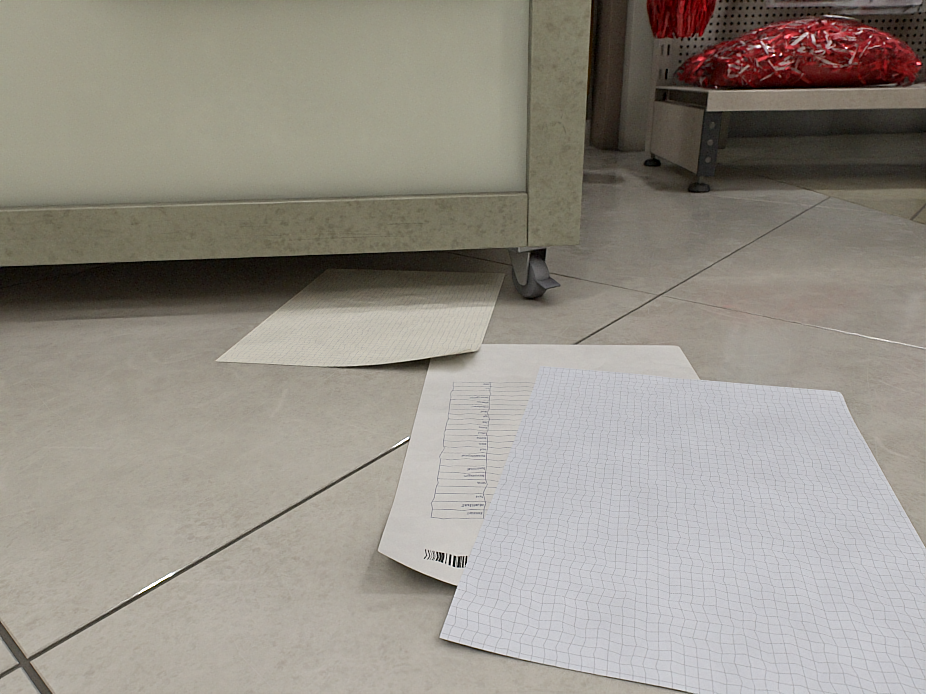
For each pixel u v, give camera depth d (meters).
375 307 0.671
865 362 0.531
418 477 0.390
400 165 0.626
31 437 0.441
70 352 0.576
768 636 0.277
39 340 0.603
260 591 0.307
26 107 0.580
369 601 0.300
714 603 0.294
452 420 0.452
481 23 0.586
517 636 0.279
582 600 0.297
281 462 0.408
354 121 0.608
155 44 0.570
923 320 0.615
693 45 1.479
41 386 0.513
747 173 1.464
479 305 0.672
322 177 0.624
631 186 1.329
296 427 0.448
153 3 0.559
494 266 0.806
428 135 0.618
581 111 0.604
